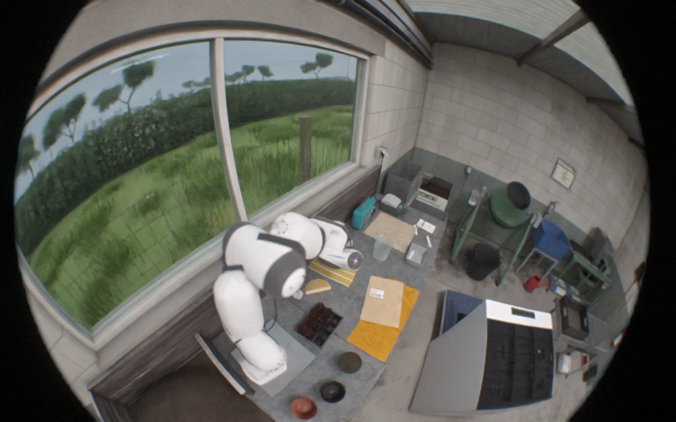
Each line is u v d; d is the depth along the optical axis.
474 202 2.006
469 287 1.935
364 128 1.322
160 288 0.506
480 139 2.118
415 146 2.805
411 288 1.036
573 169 1.190
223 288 0.328
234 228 0.399
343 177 1.343
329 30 0.617
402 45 1.132
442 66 1.944
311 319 0.799
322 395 0.540
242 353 0.425
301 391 0.574
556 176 1.460
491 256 2.043
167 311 0.478
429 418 0.808
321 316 0.831
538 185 1.735
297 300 0.959
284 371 0.632
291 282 0.341
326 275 1.103
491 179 2.243
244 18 0.351
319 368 0.672
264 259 0.345
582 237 1.247
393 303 0.957
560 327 0.578
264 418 0.433
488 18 0.695
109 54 0.125
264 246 0.364
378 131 1.455
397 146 2.045
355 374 0.652
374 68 1.051
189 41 0.313
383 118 1.440
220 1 0.260
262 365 0.394
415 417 0.847
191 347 0.583
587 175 1.000
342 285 1.054
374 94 1.168
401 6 0.924
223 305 0.321
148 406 0.190
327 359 0.711
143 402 0.198
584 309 0.499
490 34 0.949
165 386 0.332
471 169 2.354
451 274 2.120
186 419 0.236
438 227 1.497
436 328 1.565
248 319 0.354
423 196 2.634
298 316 0.884
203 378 0.467
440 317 1.662
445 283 2.017
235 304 0.324
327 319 0.840
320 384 0.608
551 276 1.713
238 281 0.349
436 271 2.171
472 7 0.644
